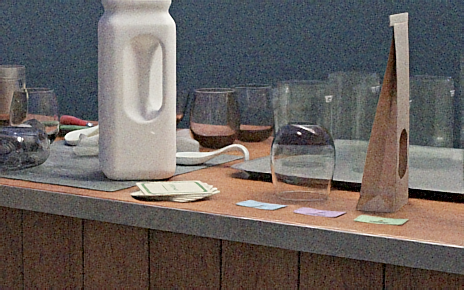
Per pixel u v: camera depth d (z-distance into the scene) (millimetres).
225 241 1597
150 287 1682
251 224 1508
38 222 1797
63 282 1779
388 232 1411
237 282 1592
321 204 1584
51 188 1721
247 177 1794
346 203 1588
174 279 1654
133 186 1731
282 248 1544
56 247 1780
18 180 1789
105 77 1748
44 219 1789
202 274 1625
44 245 1794
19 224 1822
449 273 1408
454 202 1583
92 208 1663
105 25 1740
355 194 1649
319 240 1451
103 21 1763
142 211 1611
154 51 1791
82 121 2335
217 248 1606
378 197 1535
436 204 1572
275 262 1553
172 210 1581
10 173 1841
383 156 1537
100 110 1804
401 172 1587
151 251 1674
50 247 1788
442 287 1415
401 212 1524
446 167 1853
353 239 1423
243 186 1721
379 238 1402
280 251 1547
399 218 1488
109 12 1751
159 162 1761
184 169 1861
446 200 1597
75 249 1758
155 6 1741
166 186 1673
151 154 1759
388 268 1456
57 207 1702
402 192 1558
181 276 1647
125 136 1751
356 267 1482
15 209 1824
